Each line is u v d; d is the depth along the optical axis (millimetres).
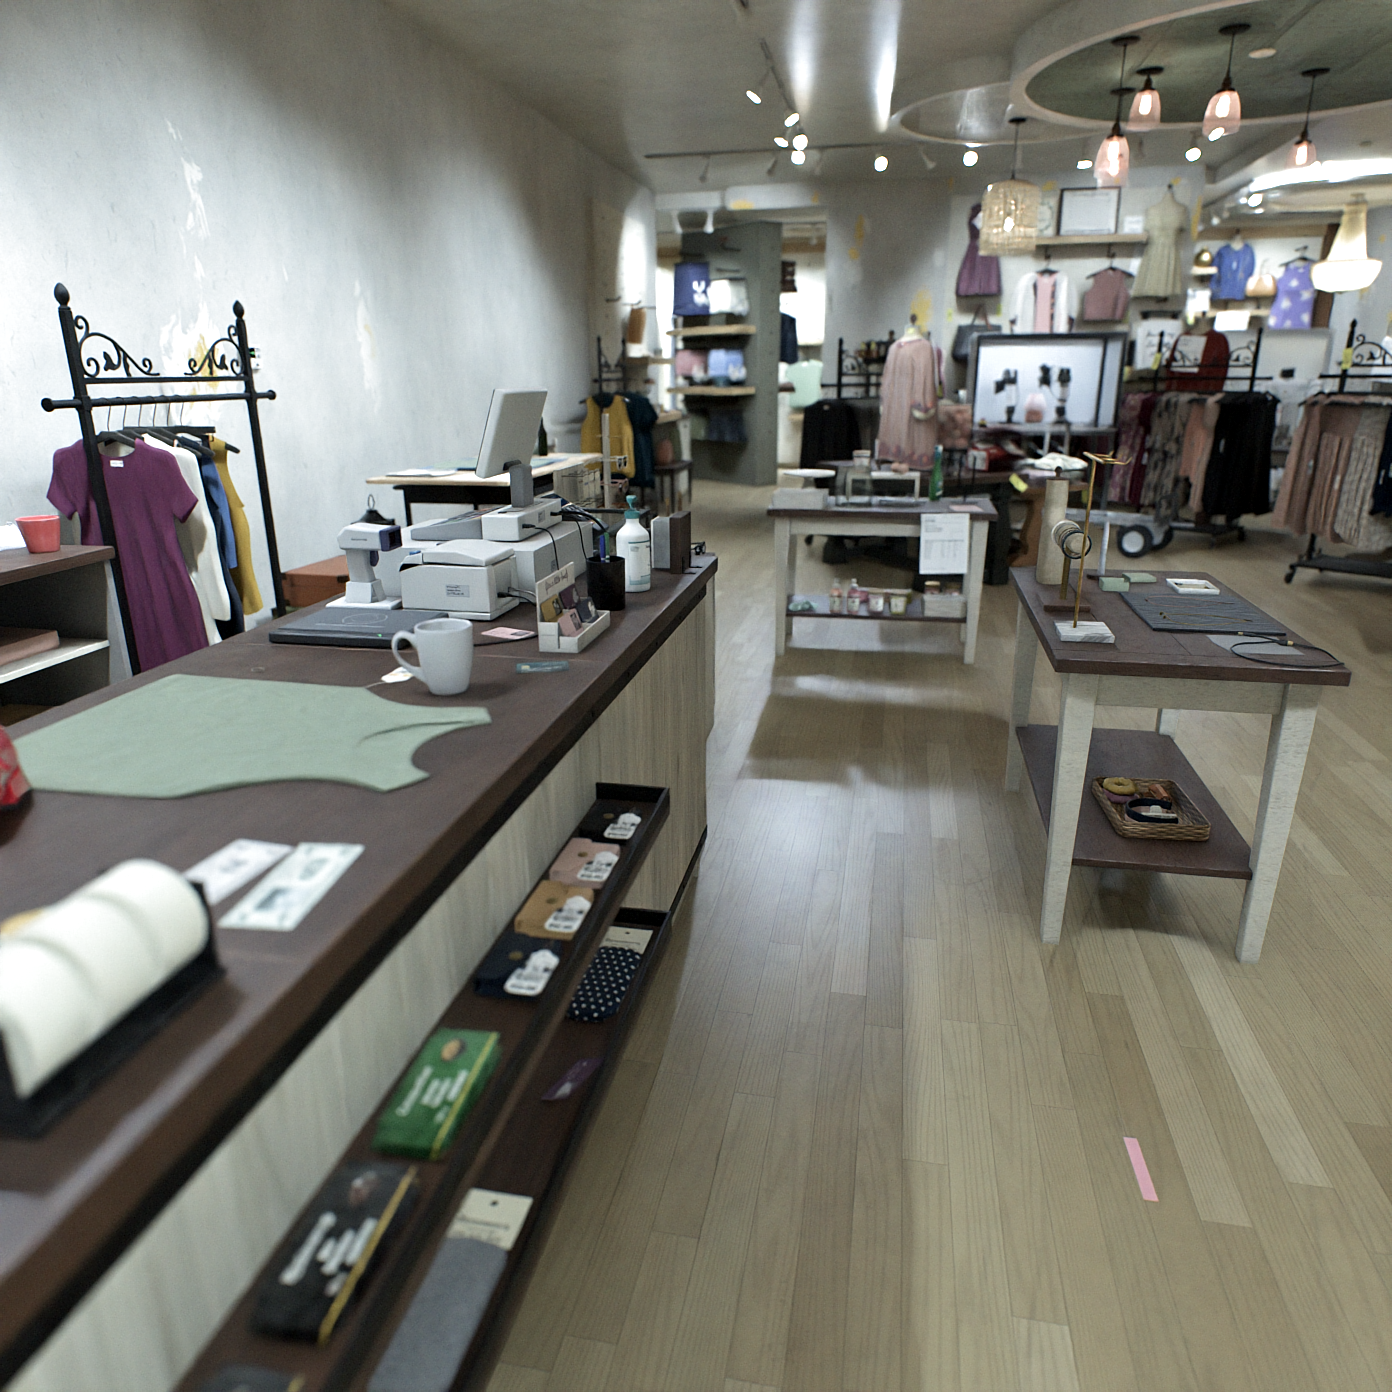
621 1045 1449
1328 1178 1767
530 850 1402
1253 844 2345
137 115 3590
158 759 1240
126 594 3241
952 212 10053
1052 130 7413
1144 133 8038
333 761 1228
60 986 648
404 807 1108
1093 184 9726
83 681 3067
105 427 3526
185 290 3877
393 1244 840
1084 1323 1504
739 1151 1841
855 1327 1501
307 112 4585
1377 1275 1579
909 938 2522
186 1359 736
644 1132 1889
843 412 7327
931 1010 2239
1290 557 7418
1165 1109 1935
